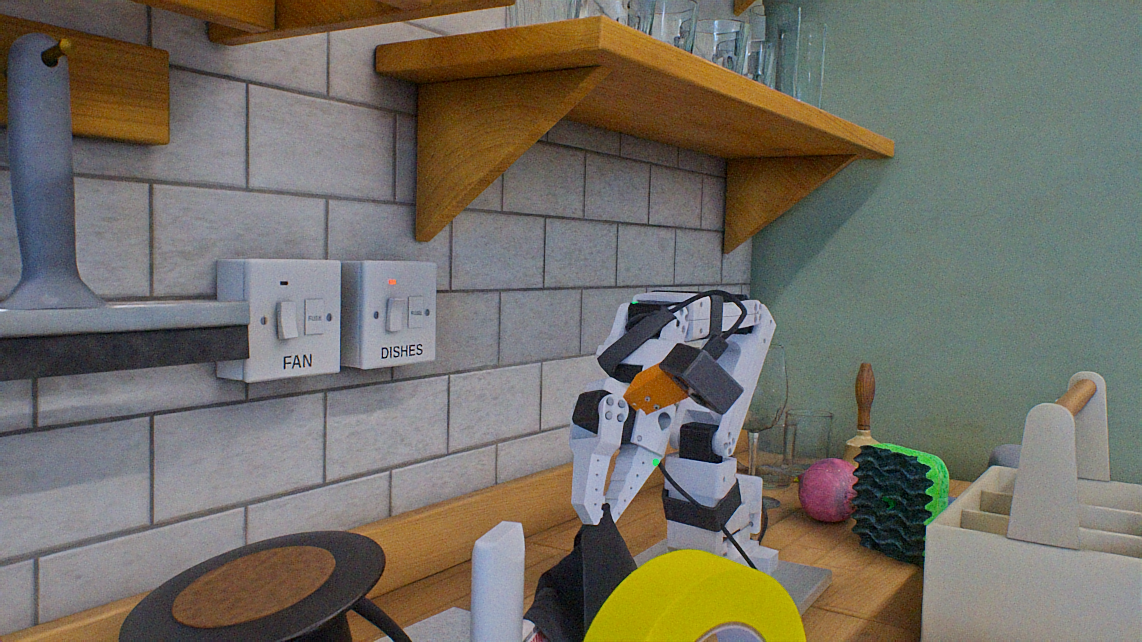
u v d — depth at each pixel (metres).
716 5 1.334
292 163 0.731
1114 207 1.226
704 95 0.856
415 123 0.842
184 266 0.659
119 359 0.553
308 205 0.747
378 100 0.803
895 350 1.381
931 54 1.337
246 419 0.710
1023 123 1.278
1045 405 0.649
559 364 1.058
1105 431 0.853
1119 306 1.228
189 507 0.674
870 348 1.400
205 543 0.687
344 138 0.774
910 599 0.843
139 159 0.627
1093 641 0.640
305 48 0.735
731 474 0.800
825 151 1.264
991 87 1.297
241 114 0.690
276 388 0.732
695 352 0.628
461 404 0.919
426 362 0.873
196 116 0.660
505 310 0.969
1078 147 1.245
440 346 0.888
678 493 0.809
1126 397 1.228
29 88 0.509
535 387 1.022
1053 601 0.652
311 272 0.705
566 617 0.712
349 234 0.784
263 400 0.722
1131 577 0.627
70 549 0.605
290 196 0.732
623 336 0.711
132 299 0.629
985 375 1.317
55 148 0.518
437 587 0.839
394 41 0.814
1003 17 1.286
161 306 0.572
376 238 0.810
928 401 1.359
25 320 0.506
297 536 0.624
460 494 0.926
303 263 0.698
